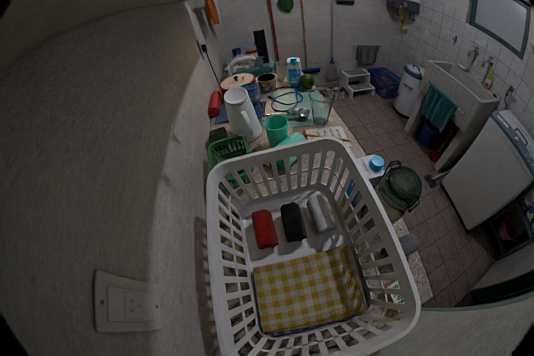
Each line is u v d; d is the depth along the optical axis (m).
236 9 1.419
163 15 0.383
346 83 2.126
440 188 1.217
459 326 0.087
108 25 0.167
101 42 0.161
